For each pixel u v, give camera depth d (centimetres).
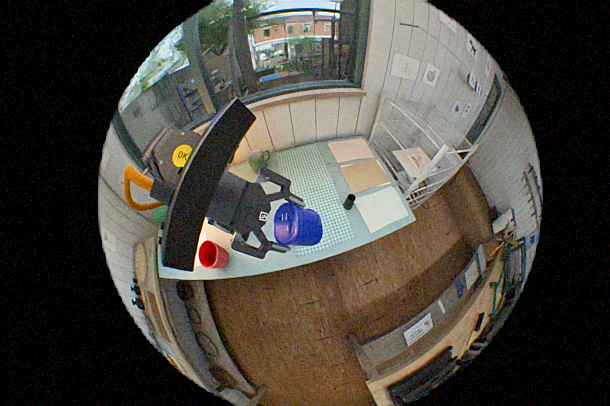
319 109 57.2
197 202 6.3
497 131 71.5
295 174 62.8
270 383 39.1
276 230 25.4
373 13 13.9
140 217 48.4
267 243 20.9
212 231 49.4
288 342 76.5
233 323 79.8
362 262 114.3
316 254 46.8
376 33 24.1
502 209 95.3
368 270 110.6
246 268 43.4
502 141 66.7
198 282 79.1
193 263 5.9
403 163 71.1
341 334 81.7
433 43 19.2
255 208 19.9
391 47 29.9
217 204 14.3
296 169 64.2
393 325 81.1
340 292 102.1
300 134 67.2
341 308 94.9
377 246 120.8
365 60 38.7
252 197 19.6
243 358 56.9
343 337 79.9
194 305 66.0
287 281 106.6
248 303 93.5
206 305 69.6
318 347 74.7
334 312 93.2
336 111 60.4
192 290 72.7
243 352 62.0
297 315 91.5
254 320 85.4
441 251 112.1
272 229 50.9
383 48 31.0
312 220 26.5
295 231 22.6
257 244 48.0
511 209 62.2
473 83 25.5
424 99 58.3
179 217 5.2
